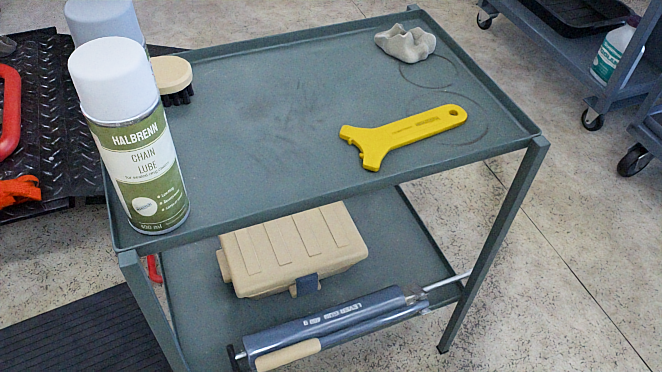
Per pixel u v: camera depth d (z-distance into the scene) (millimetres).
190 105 672
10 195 990
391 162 616
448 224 1316
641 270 1242
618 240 1301
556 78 1759
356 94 700
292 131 646
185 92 659
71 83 1295
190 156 610
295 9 1997
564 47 1619
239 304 923
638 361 1085
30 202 1030
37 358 1022
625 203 1386
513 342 1106
